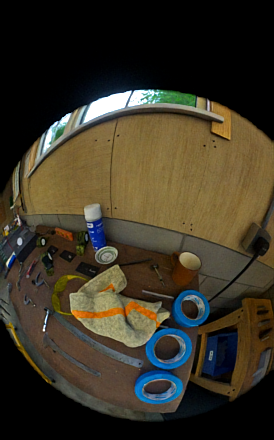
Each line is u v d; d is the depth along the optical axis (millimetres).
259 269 370
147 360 171
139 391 77
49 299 215
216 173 202
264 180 125
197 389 299
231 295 581
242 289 513
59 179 272
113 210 373
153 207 336
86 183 299
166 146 182
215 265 441
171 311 284
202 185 244
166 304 299
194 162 200
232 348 474
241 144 82
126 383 105
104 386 78
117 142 179
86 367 110
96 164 240
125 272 365
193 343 210
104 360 148
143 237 434
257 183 152
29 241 292
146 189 296
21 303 121
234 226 295
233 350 445
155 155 210
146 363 164
